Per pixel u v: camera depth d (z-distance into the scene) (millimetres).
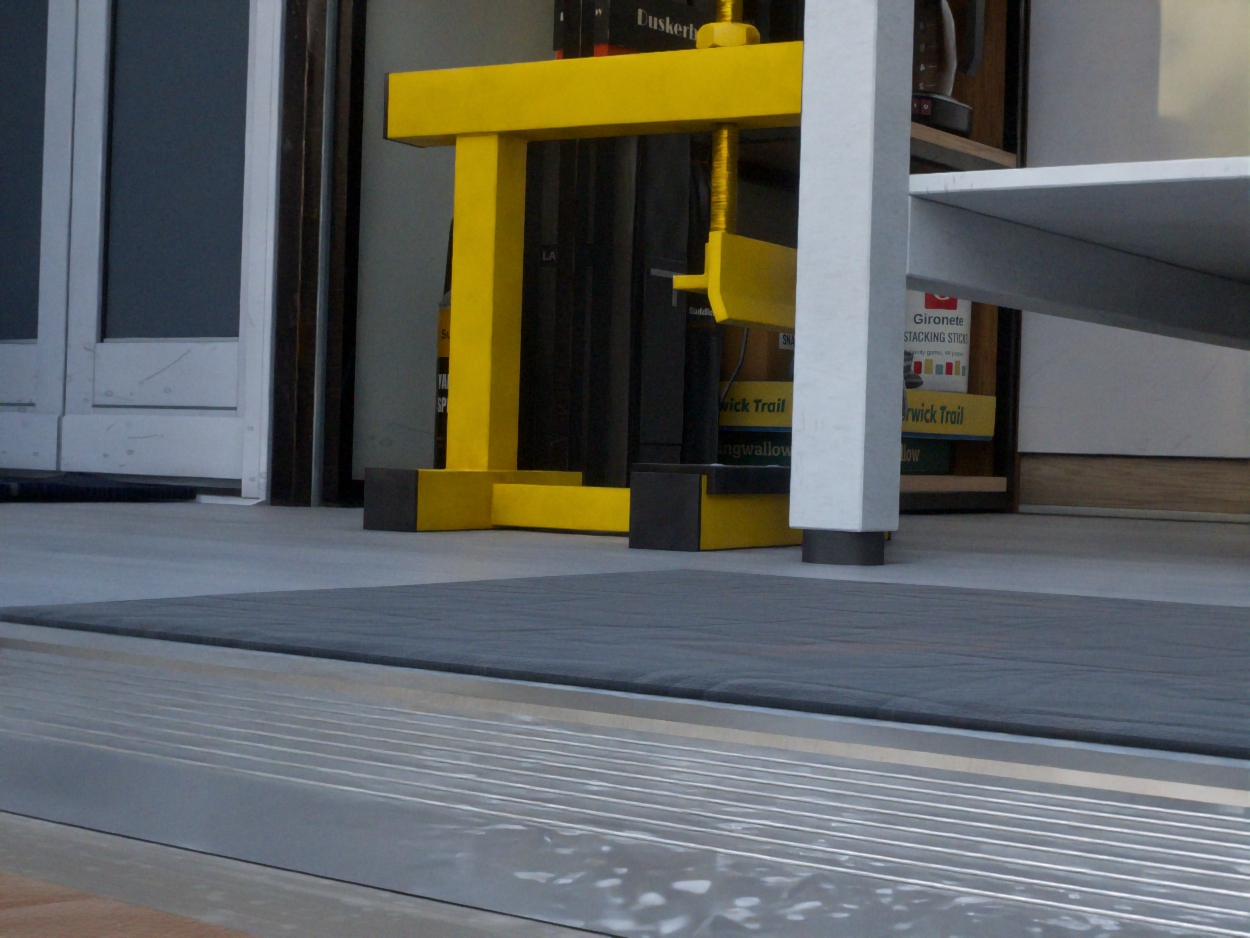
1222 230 1383
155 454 2096
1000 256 1356
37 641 591
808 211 1230
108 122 2163
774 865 299
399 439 2094
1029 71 2564
